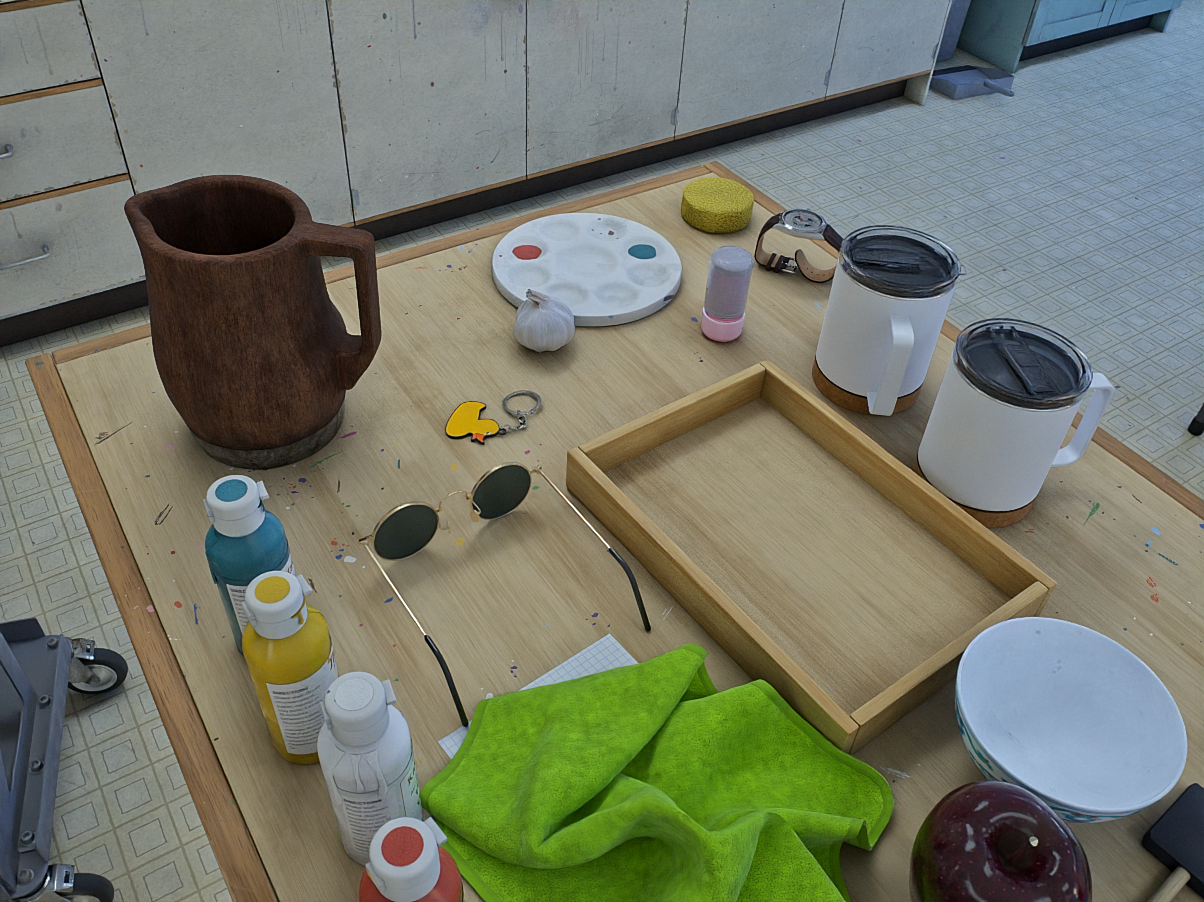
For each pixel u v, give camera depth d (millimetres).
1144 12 3697
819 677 617
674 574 650
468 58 2284
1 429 1988
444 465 744
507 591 662
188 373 667
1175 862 537
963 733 545
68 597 1700
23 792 1306
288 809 546
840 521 713
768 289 930
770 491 732
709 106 2771
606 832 504
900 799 567
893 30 2989
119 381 796
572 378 824
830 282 943
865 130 3123
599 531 704
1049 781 567
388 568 672
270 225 706
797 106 2958
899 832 553
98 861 1378
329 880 520
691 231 997
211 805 545
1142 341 2380
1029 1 3355
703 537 696
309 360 687
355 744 457
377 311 694
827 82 2962
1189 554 713
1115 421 2161
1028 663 599
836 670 621
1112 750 571
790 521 711
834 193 2824
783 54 2806
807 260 953
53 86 1856
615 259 937
